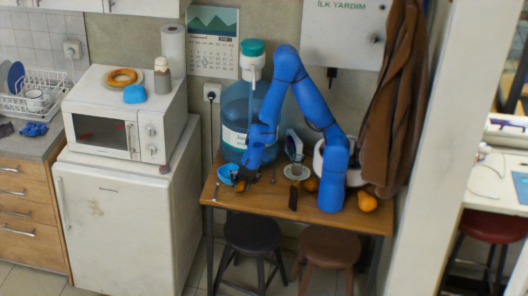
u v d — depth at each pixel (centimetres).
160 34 270.7
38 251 301.2
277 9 245.2
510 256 274.3
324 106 215.0
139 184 246.4
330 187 229.1
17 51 303.5
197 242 317.3
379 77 208.2
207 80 275.9
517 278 86.2
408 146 211.0
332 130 223.0
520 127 223.9
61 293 305.5
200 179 303.5
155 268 272.9
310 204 240.9
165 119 241.4
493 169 218.8
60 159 263.4
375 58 229.0
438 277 228.4
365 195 233.7
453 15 169.1
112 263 281.5
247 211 247.0
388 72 195.0
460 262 285.7
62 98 294.0
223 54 265.0
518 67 238.1
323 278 300.6
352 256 254.9
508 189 209.6
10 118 282.9
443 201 203.4
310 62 239.1
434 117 187.6
